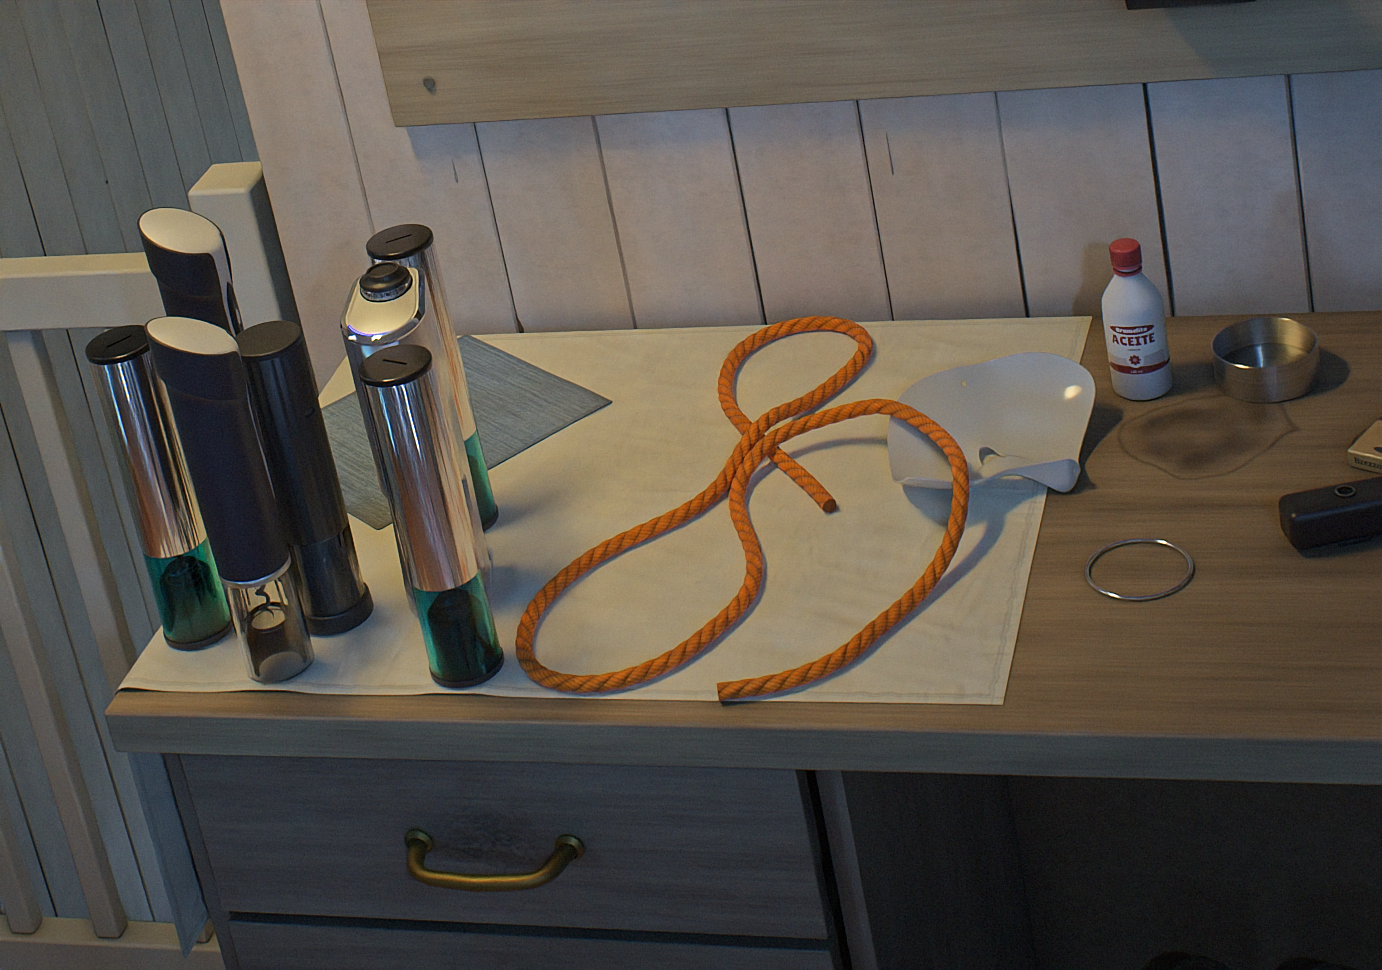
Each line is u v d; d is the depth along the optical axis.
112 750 3.804
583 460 2.055
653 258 2.231
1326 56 1.976
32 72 3.730
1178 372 2.010
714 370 2.150
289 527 1.867
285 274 2.387
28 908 2.784
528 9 2.152
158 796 1.941
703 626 1.817
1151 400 1.981
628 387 2.151
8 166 3.652
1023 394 1.978
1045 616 1.756
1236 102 2.030
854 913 1.789
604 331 2.250
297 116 2.277
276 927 1.919
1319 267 2.063
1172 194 2.075
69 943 2.771
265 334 1.844
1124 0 2.004
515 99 2.188
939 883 2.007
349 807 1.854
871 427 2.017
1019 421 1.967
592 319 2.271
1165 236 2.092
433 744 1.789
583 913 1.831
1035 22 2.031
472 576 1.782
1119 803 2.279
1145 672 1.681
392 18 2.191
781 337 2.180
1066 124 2.078
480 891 1.788
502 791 1.809
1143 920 2.320
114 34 3.962
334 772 1.845
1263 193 2.053
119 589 3.857
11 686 3.564
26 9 3.727
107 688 3.803
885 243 2.163
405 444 1.736
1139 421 1.957
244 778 1.871
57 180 3.774
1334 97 2.006
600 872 1.812
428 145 2.251
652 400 2.124
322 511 1.863
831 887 1.877
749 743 1.714
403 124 2.228
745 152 2.167
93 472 3.811
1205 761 1.620
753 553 1.869
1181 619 1.725
